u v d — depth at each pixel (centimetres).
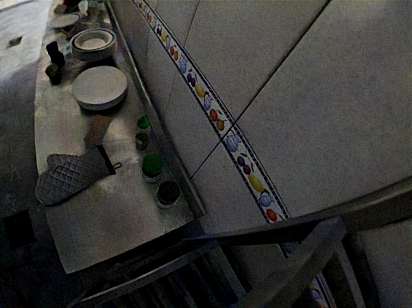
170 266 43.8
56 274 95.4
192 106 49.0
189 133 55.6
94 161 61.5
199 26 35.2
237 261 55.4
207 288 43.7
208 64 37.5
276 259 37.7
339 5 13.2
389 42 10.6
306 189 26.6
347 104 17.6
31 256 92.5
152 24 54.3
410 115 11.3
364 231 18.7
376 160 16.1
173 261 45.2
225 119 39.0
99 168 61.3
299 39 19.7
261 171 34.5
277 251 36.7
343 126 18.9
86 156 61.4
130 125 76.0
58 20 91.7
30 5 211.2
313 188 25.4
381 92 13.5
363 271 15.8
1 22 167.8
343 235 16.5
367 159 17.1
